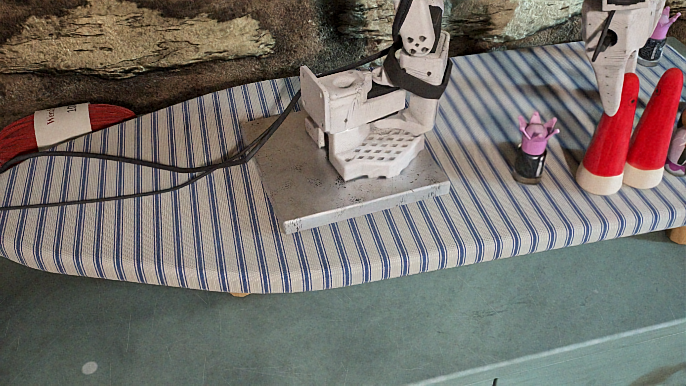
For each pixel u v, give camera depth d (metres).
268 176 0.593
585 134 0.664
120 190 0.603
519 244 0.559
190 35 0.880
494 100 0.711
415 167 0.602
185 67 0.922
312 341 0.600
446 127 0.674
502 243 0.555
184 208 0.585
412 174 0.594
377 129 0.615
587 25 0.490
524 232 0.561
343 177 0.586
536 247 0.566
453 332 0.607
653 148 0.576
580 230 0.567
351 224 0.569
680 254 0.679
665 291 0.642
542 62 0.769
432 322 0.615
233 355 0.589
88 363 0.584
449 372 0.575
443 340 0.600
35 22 0.828
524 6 0.986
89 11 0.830
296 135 0.639
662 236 0.698
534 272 0.661
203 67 0.933
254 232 0.562
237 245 0.550
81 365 0.582
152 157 0.639
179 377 0.572
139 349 0.594
